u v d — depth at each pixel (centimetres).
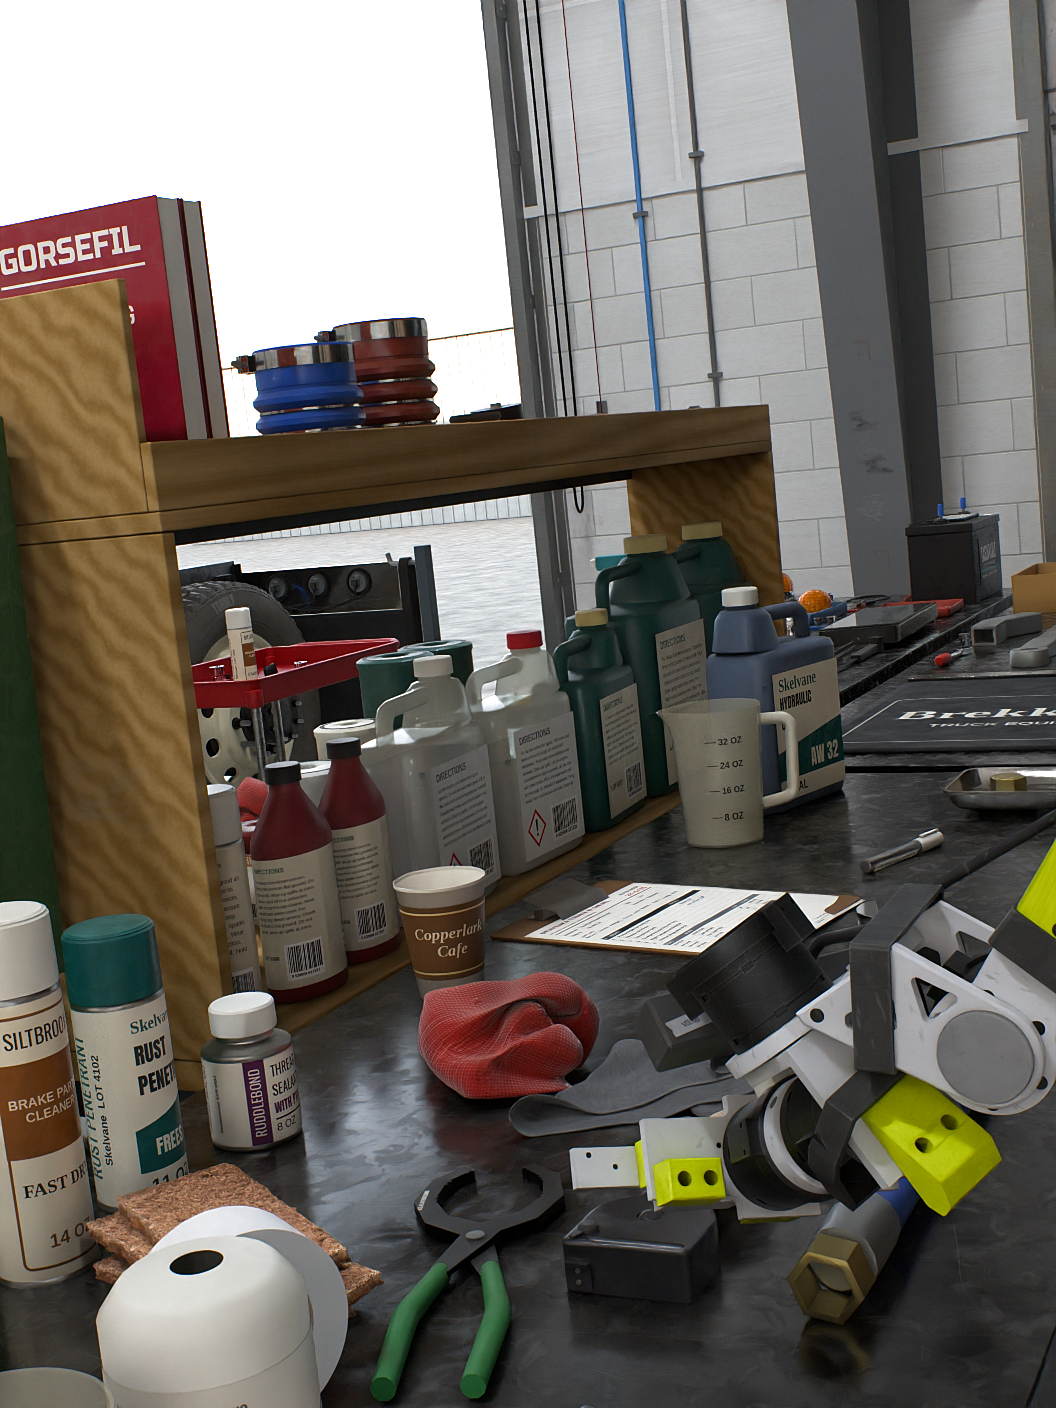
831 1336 94.6
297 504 170.3
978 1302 96.6
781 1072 87.4
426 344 208.4
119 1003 118.7
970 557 444.1
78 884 163.2
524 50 750.6
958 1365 90.4
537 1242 109.6
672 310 741.0
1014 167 669.7
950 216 683.4
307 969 175.2
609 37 732.7
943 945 82.5
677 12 718.0
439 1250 109.9
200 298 162.3
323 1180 122.8
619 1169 89.8
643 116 732.0
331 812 184.5
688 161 726.7
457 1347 97.6
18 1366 100.7
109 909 162.0
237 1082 128.5
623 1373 93.1
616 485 766.2
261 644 680.6
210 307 163.6
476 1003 140.9
